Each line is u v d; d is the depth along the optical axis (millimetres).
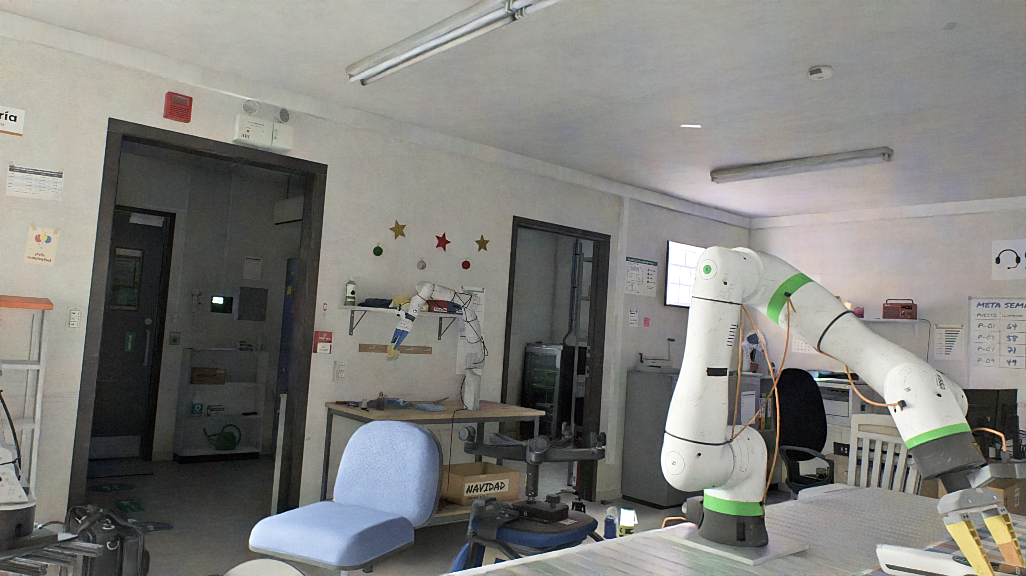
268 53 3498
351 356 4317
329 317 4227
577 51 3222
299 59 3552
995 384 5438
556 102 3948
